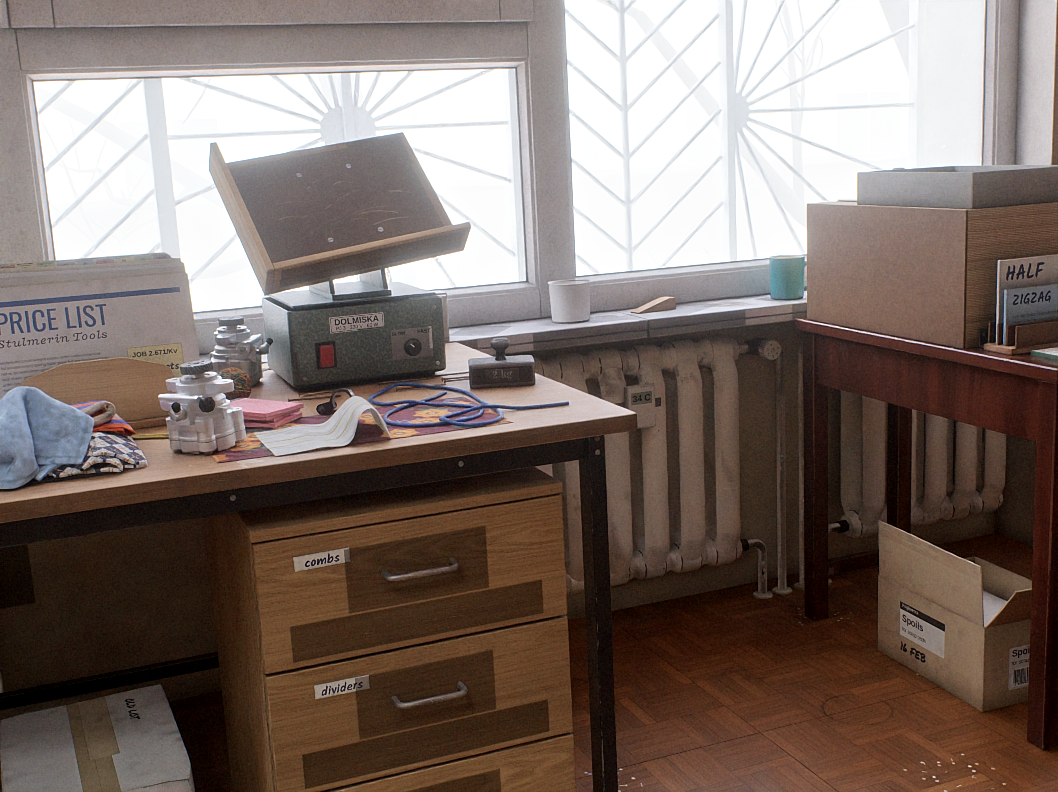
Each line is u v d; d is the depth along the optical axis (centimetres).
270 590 162.6
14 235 229.2
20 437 149.5
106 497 148.7
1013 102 310.2
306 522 163.2
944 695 243.5
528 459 173.3
